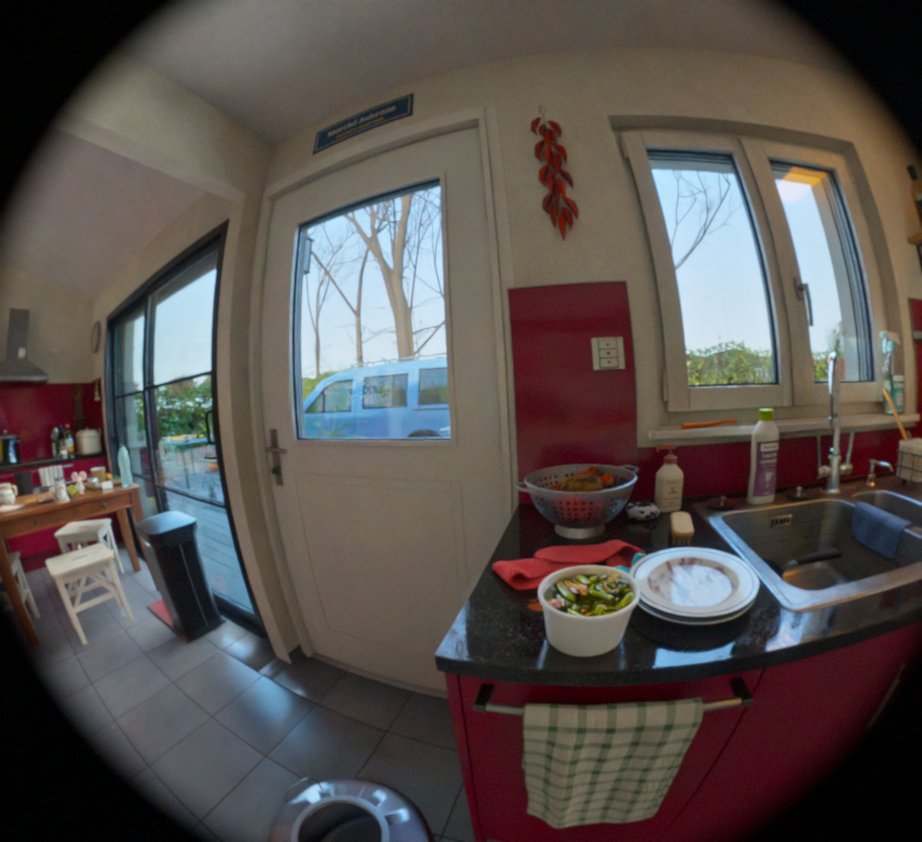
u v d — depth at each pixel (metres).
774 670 0.238
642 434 0.831
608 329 0.833
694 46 0.613
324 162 1.042
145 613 1.211
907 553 0.280
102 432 1.964
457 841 0.435
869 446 0.597
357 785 0.449
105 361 1.846
